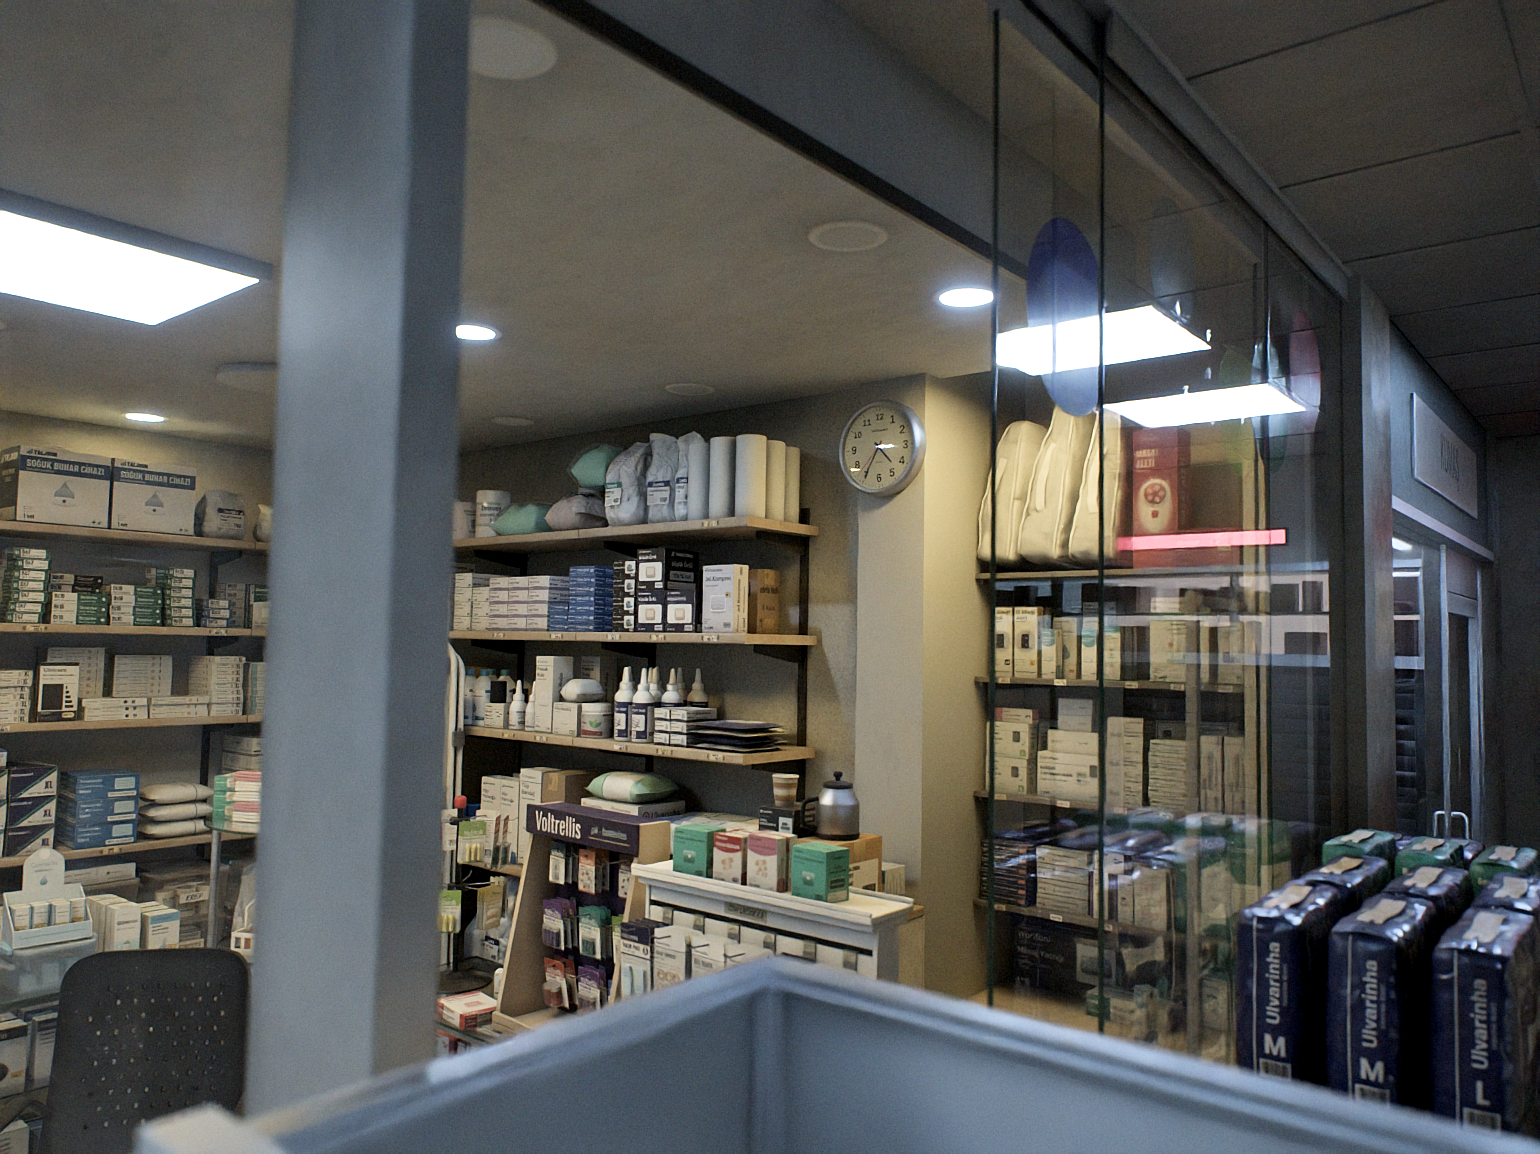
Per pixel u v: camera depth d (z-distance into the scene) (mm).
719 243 2089
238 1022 2959
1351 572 2975
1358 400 2988
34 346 2938
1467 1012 1609
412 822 764
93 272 2219
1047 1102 743
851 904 2207
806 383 3193
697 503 3194
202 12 1345
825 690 3250
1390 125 2166
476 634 3795
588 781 3577
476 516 3900
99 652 3880
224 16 1352
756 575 3284
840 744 3205
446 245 796
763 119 1615
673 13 1491
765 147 1682
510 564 4131
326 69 856
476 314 2575
